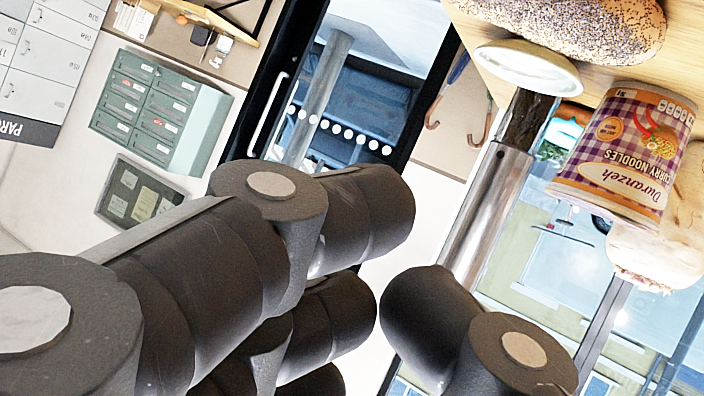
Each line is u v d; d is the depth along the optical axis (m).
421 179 2.384
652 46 0.279
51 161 3.458
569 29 0.265
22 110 3.103
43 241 3.404
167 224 0.054
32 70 3.058
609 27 0.262
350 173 0.078
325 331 0.084
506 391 0.077
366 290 0.093
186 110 2.659
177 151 2.668
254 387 0.072
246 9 2.915
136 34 2.730
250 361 0.071
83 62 3.309
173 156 2.659
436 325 0.090
